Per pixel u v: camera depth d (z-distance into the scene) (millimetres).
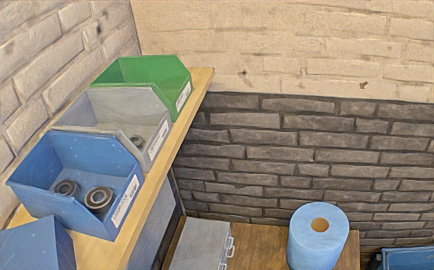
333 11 677
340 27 695
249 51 795
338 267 949
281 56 782
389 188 970
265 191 1108
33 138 486
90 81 648
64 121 508
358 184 991
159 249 1053
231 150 1019
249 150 1002
